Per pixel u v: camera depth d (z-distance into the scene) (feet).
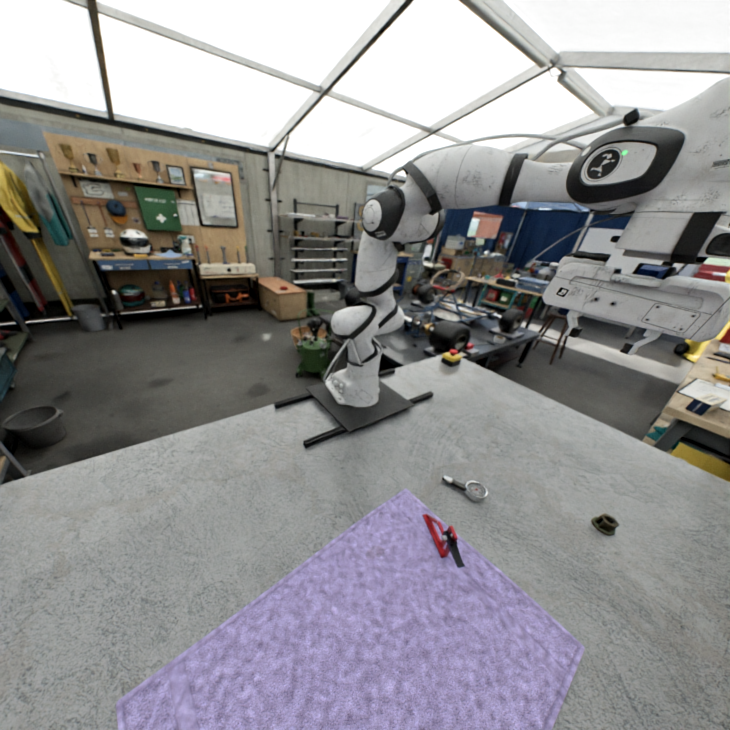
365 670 1.411
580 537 2.147
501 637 1.570
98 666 1.358
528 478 2.622
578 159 1.213
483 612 1.666
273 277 14.621
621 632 1.645
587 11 5.783
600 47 7.103
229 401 7.248
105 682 1.315
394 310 2.790
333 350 10.509
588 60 7.466
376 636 1.530
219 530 1.973
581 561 1.988
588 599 1.782
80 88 8.194
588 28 6.382
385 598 1.687
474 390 3.968
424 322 7.761
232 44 6.912
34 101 8.270
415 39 7.156
